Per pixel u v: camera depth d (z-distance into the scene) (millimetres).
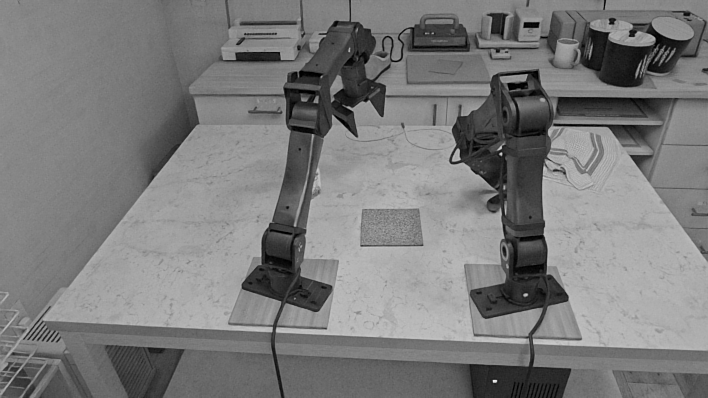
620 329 963
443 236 1224
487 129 1099
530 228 944
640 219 1249
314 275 1113
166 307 1060
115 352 1641
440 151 1579
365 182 1443
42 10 1703
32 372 1540
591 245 1174
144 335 1037
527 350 956
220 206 1369
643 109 1962
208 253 1204
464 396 1524
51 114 1764
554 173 1429
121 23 2172
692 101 1786
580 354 949
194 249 1219
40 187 1722
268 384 1586
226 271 1148
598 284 1067
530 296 991
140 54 2334
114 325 1028
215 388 1581
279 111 1944
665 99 1860
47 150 1750
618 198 1328
